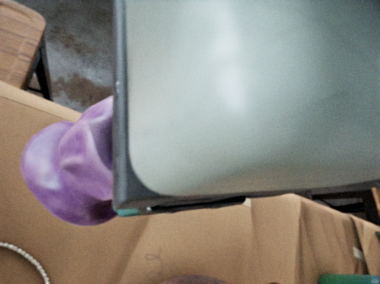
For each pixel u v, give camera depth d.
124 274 0.285
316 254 0.507
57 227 0.266
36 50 0.607
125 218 0.312
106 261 0.280
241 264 0.387
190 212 0.372
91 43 1.502
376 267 0.609
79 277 0.259
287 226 0.491
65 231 0.269
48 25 1.380
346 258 0.566
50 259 0.251
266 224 0.458
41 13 1.386
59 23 1.428
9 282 0.227
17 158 0.271
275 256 0.437
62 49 1.367
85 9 1.589
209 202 0.063
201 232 0.369
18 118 0.289
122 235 0.302
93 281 0.265
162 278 0.308
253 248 0.415
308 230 0.526
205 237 0.369
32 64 0.639
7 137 0.274
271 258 0.429
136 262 0.298
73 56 1.389
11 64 0.554
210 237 0.374
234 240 0.399
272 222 0.470
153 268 0.307
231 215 0.417
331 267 0.519
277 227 0.472
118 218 0.307
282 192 0.056
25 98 0.306
